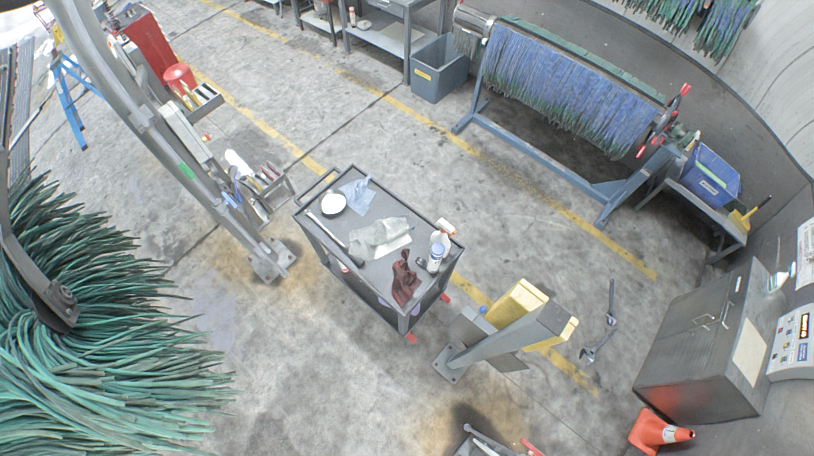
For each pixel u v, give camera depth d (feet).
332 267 7.108
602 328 7.038
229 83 11.113
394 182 8.937
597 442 5.915
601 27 6.987
